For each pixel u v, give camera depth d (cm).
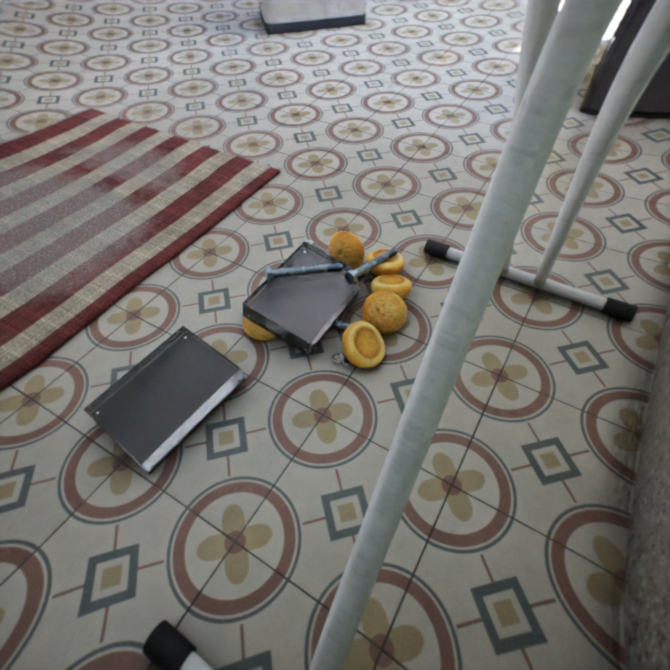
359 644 48.0
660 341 73.1
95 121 129.2
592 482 58.5
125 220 98.3
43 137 123.0
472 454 61.3
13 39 168.2
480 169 109.0
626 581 51.3
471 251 26.7
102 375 71.7
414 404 29.8
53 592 52.4
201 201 102.2
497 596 50.5
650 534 50.0
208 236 94.7
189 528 56.0
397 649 47.6
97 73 154.0
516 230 26.1
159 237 93.7
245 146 119.7
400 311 73.3
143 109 136.0
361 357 68.5
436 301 80.4
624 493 57.6
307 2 172.5
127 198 103.9
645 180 103.3
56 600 51.9
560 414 65.0
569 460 60.4
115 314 80.5
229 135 124.0
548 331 75.2
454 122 125.4
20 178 110.2
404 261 82.8
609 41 141.6
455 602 50.2
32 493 59.7
